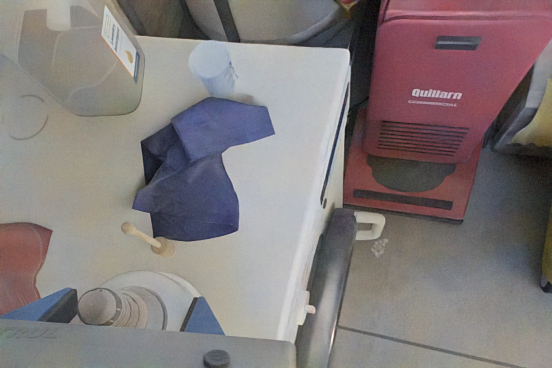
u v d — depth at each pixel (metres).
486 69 0.788
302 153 0.511
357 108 1.308
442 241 1.266
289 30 1.157
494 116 0.923
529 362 1.163
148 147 0.543
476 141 1.030
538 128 1.063
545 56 1.061
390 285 1.272
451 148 1.081
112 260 0.538
